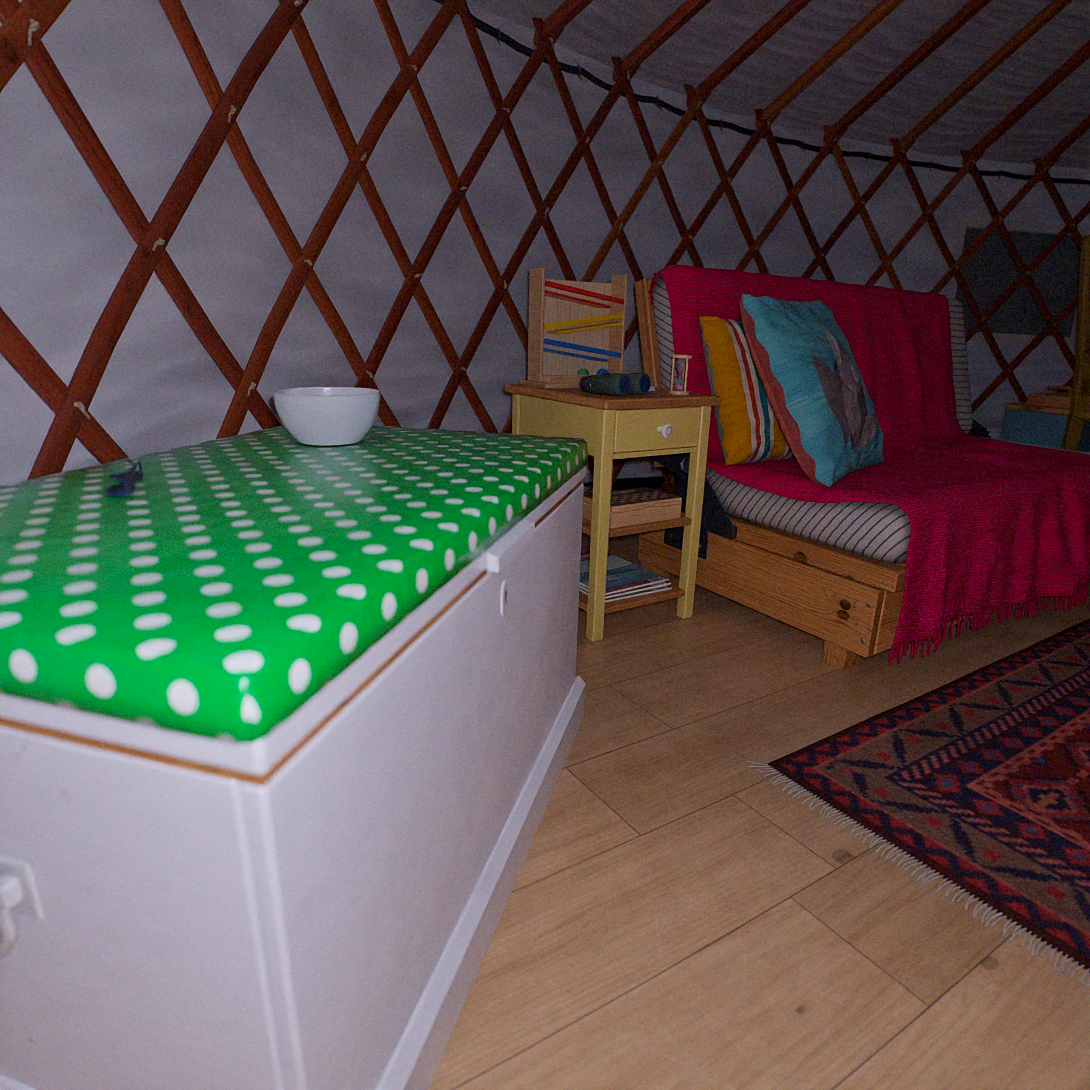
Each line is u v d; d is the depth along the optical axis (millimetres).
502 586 773
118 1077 504
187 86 1221
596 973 774
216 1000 444
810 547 1533
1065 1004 733
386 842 543
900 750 1201
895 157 3278
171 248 1241
